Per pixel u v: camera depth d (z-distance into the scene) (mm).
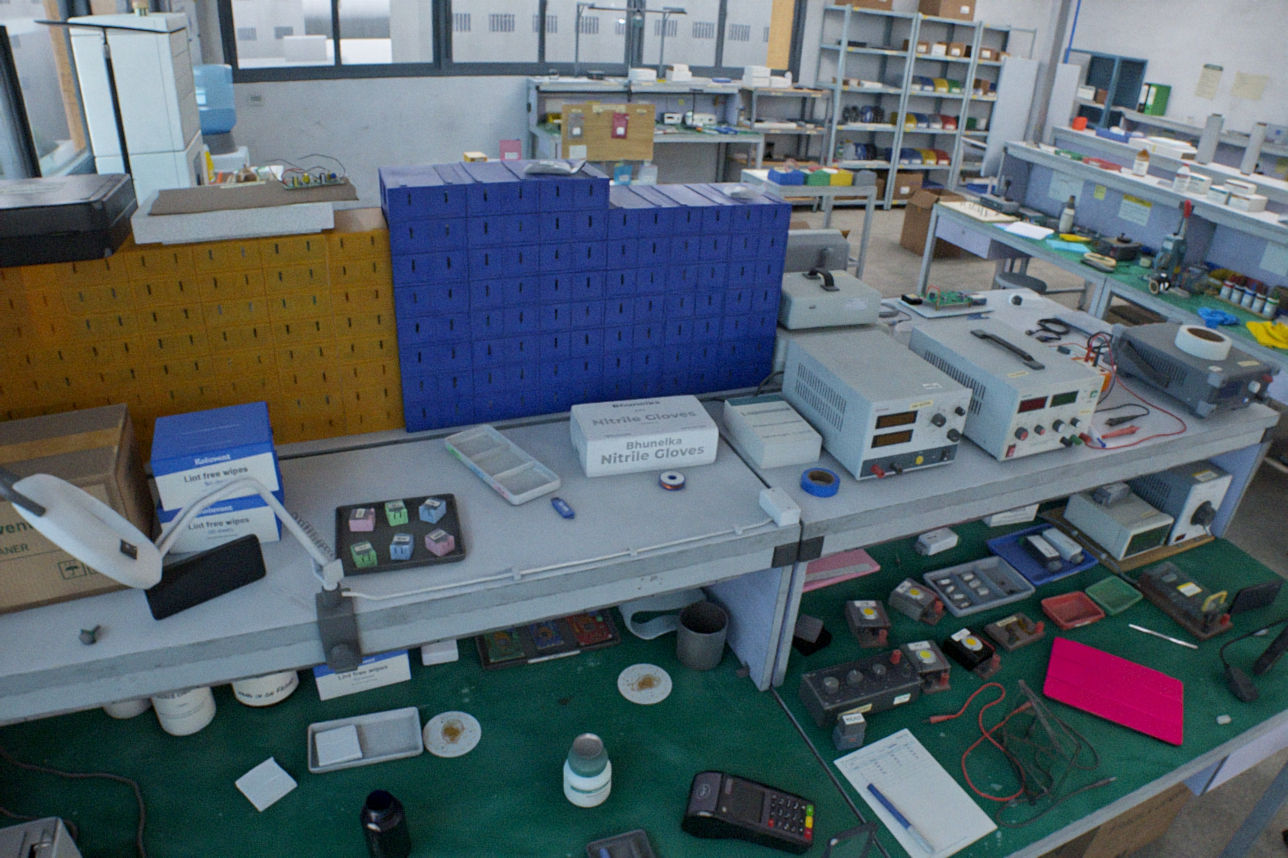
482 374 1360
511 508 1178
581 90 6449
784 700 1327
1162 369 1647
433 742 1203
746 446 1359
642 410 1327
